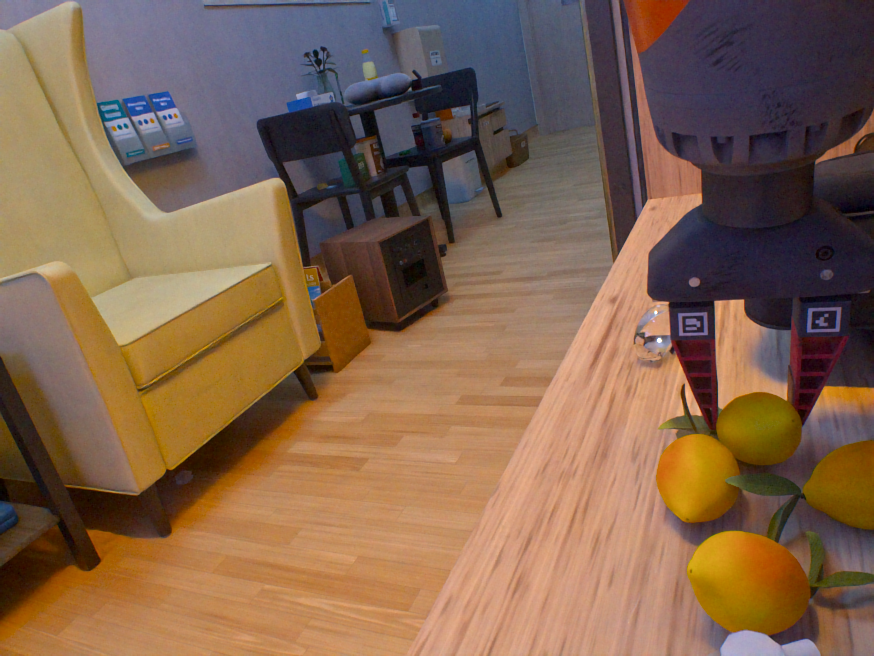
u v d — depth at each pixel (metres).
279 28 2.998
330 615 1.101
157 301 1.556
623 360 0.561
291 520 1.379
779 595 0.270
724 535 0.293
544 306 2.184
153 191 2.344
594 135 5.573
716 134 0.291
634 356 0.564
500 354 1.911
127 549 1.416
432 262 2.362
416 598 1.093
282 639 1.076
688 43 0.276
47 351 1.240
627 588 0.333
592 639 0.310
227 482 1.584
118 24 2.245
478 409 1.639
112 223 1.943
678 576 0.333
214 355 1.523
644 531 0.368
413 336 2.200
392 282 2.208
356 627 1.064
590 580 0.344
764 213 0.321
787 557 0.281
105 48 2.196
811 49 0.259
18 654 1.185
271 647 1.065
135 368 1.326
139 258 1.930
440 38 4.091
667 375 0.521
